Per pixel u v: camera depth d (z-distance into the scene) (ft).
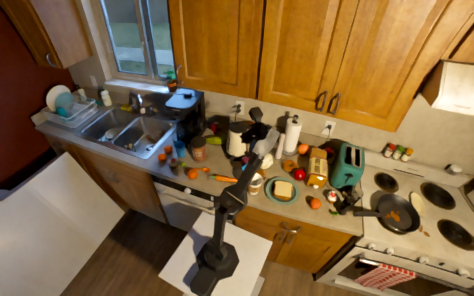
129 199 6.166
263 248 3.546
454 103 2.277
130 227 6.524
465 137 3.704
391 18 2.260
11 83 5.051
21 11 4.126
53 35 4.490
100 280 5.223
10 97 5.102
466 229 3.472
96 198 5.643
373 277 3.808
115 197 6.590
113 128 6.064
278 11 2.676
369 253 3.654
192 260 3.350
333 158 4.881
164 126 5.868
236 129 4.385
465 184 4.239
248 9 2.783
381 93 2.862
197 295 2.931
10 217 3.993
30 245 4.182
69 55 4.999
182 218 5.661
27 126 5.656
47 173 4.683
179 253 3.426
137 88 5.817
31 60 5.344
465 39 2.141
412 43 2.333
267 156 4.477
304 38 2.794
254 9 2.800
